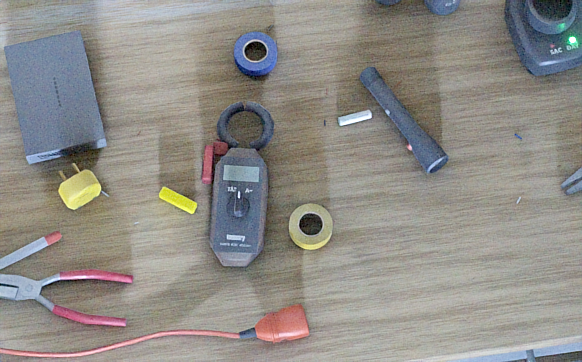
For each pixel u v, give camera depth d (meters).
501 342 1.722
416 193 1.792
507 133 1.825
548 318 1.734
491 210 1.786
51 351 1.709
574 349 1.879
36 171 1.795
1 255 1.753
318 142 1.816
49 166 1.798
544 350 1.858
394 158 1.810
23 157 1.802
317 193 1.790
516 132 1.826
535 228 1.778
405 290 1.745
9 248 1.756
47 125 1.787
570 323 1.732
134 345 1.713
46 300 1.722
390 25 1.881
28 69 1.816
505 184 1.799
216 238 1.734
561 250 1.767
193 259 1.755
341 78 1.851
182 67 1.853
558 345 1.844
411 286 1.747
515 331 1.727
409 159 1.810
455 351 1.717
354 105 1.836
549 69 1.838
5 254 1.753
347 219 1.778
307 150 1.812
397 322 1.729
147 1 1.888
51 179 1.791
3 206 1.777
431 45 1.871
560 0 1.853
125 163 1.801
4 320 1.722
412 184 1.797
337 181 1.797
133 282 1.743
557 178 1.803
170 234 1.767
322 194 1.790
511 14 1.848
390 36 1.875
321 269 1.753
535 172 1.806
